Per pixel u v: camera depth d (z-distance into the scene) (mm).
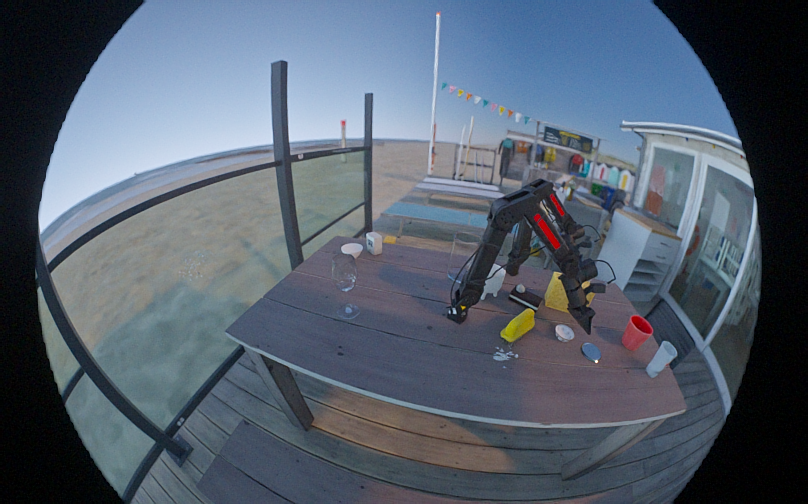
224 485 407
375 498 478
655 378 437
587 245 846
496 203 566
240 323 662
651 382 430
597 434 875
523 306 800
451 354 618
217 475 427
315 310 752
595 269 554
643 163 2455
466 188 4692
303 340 635
